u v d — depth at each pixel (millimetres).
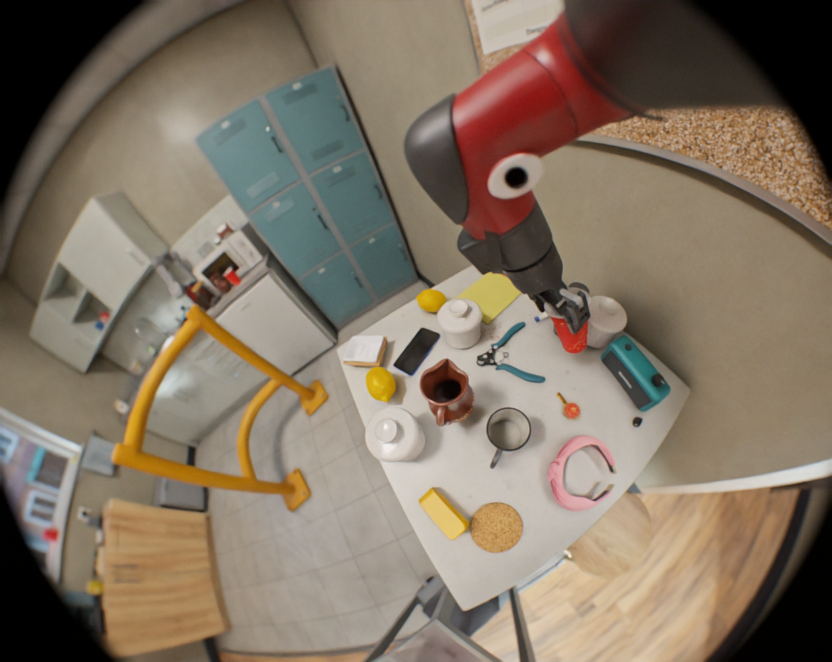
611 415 349
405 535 863
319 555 854
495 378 487
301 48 576
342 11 276
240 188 832
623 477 274
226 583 725
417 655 174
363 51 438
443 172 136
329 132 873
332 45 487
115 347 955
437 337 595
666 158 150
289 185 981
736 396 180
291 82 574
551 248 201
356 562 809
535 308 566
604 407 364
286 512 1048
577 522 264
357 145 1000
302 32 484
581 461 325
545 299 261
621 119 69
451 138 114
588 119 78
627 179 242
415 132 123
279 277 1235
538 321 530
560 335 339
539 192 450
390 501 989
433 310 629
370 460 1155
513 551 272
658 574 346
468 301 528
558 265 216
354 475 1121
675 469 379
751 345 138
